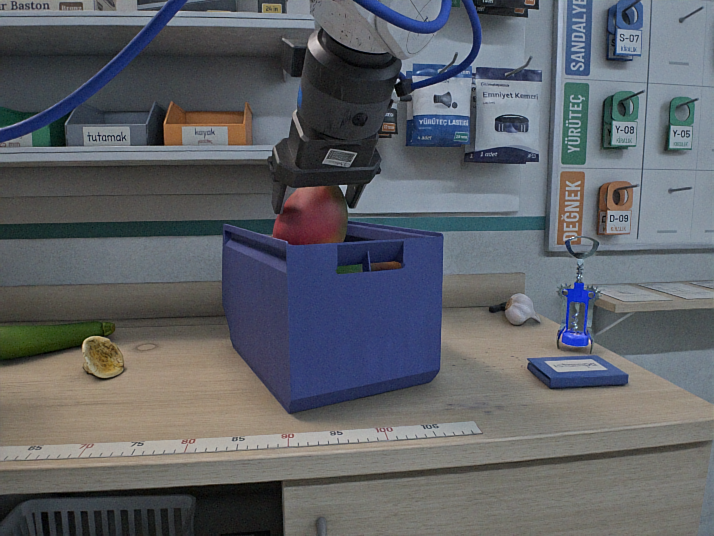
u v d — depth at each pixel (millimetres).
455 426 520
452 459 492
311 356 537
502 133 888
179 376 663
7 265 924
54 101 879
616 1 978
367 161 529
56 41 780
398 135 969
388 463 483
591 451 512
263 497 1023
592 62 992
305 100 456
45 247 929
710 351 1157
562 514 544
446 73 418
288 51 516
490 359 725
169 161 791
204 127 761
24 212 914
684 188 1014
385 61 428
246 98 922
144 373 673
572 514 545
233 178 941
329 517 507
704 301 925
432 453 488
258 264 605
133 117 893
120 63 245
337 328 547
